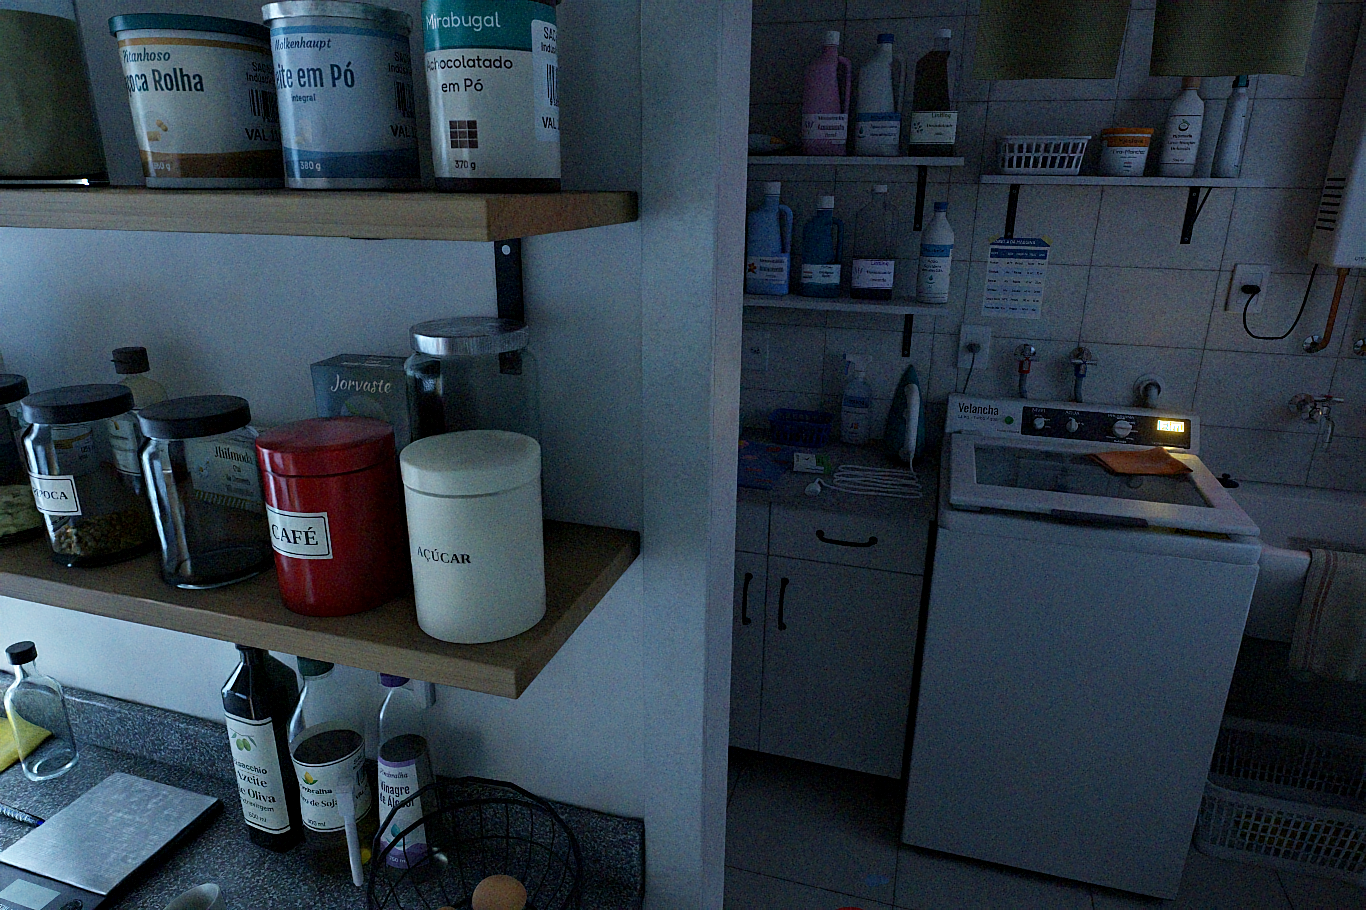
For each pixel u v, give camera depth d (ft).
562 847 3.005
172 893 2.903
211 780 3.448
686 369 2.363
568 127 2.296
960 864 6.931
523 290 2.480
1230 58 4.393
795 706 7.403
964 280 7.615
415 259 2.553
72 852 2.988
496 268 2.455
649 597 2.623
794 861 6.951
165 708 3.535
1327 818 6.576
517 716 2.978
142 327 2.948
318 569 2.033
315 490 1.971
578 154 2.310
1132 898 6.607
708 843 2.977
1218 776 7.800
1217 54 4.407
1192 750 6.037
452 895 2.912
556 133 1.962
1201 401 7.342
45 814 3.251
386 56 1.959
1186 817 6.200
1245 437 7.325
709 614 2.629
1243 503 7.147
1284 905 6.544
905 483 7.049
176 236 2.788
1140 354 7.373
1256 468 7.372
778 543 6.983
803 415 8.305
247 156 2.118
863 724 7.258
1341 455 7.149
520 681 1.891
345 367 2.473
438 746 3.134
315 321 2.727
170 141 2.041
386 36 1.950
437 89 1.859
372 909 2.462
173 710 3.523
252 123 2.112
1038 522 5.884
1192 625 5.776
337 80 1.913
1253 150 6.691
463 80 1.820
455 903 2.880
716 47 2.088
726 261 2.381
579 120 2.281
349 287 2.651
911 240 7.644
